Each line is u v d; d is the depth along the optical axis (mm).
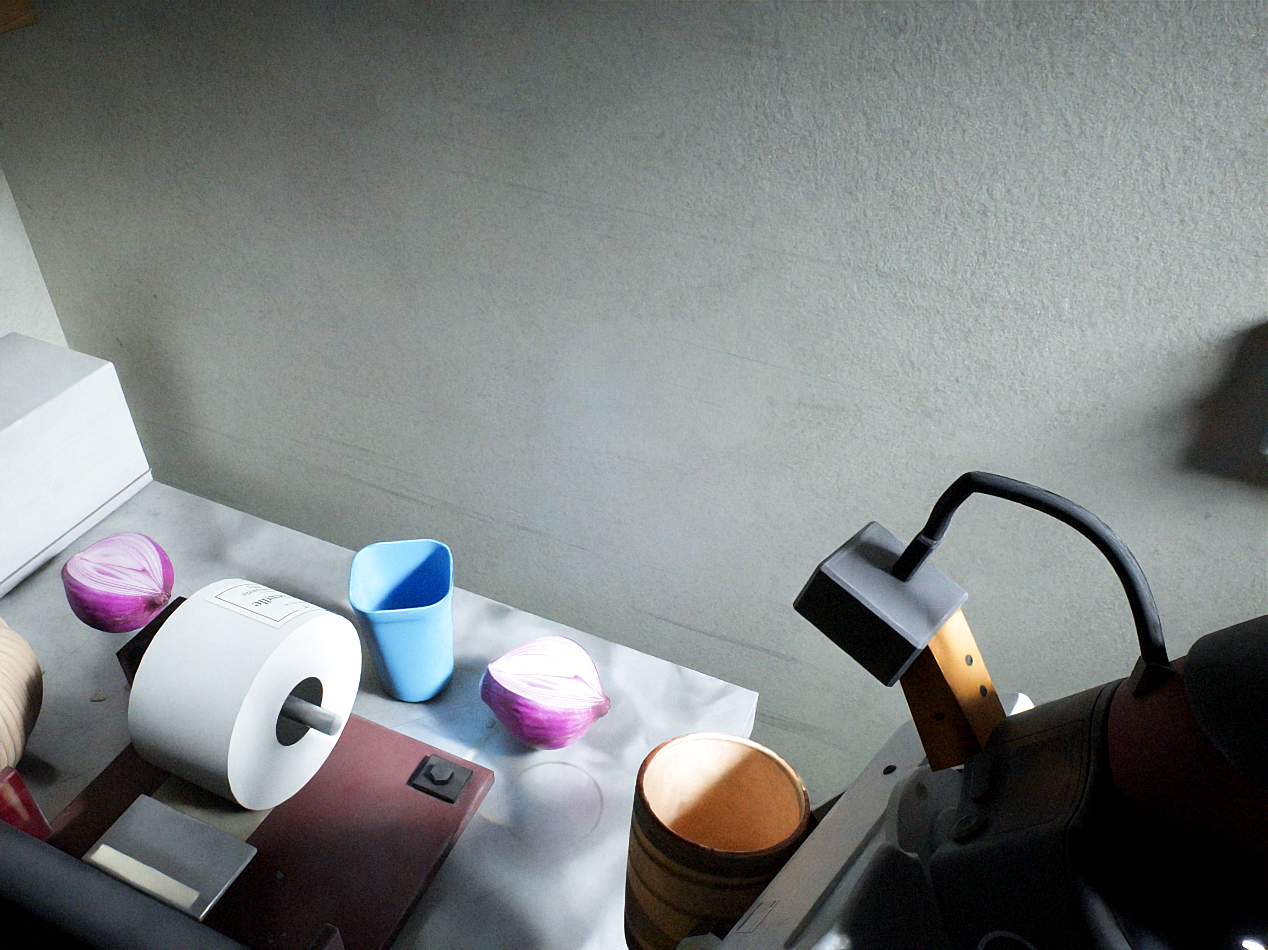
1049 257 484
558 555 758
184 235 723
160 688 513
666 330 600
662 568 720
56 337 848
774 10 470
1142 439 518
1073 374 513
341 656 577
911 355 544
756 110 501
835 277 536
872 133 485
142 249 750
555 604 793
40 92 698
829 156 500
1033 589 600
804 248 533
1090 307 490
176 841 533
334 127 613
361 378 734
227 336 768
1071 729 298
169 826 539
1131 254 468
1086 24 422
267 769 537
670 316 593
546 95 543
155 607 694
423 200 617
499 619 737
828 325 554
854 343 554
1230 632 277
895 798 352
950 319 523
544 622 736
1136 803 270
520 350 656
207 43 615
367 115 598
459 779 611
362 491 811
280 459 831
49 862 496
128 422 805
